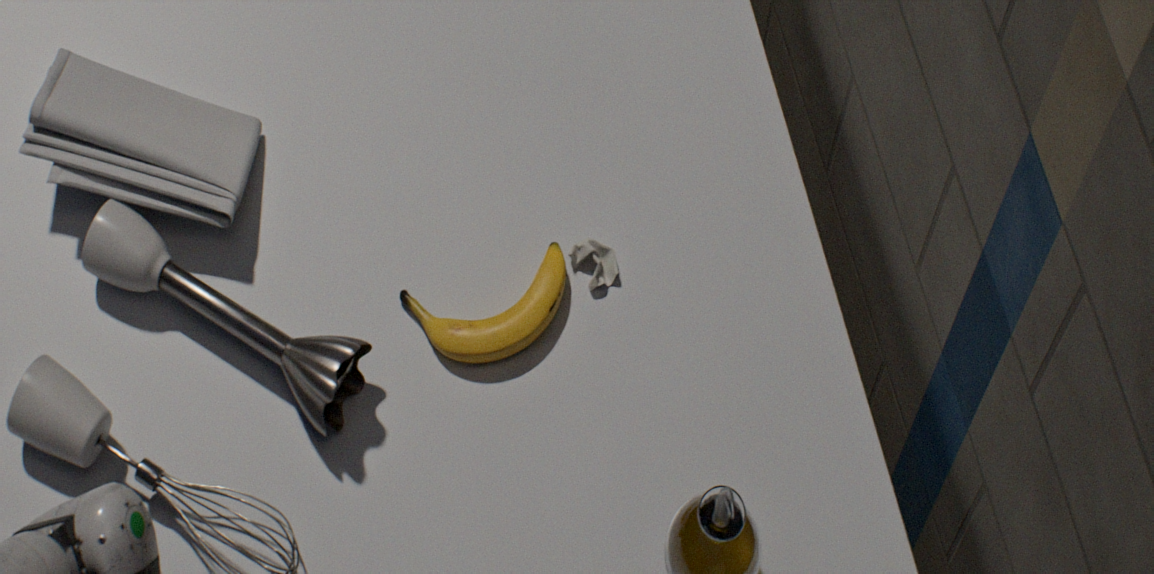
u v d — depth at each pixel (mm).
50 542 1715
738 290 2310
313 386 2168
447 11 2425
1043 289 1873
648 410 2253
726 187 2356
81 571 1749
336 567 2174
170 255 2297
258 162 2343
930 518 2341
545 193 2344
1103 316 1752
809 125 2514
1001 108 1889
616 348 2278
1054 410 1904
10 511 2181
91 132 2257
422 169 2349
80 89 2293
